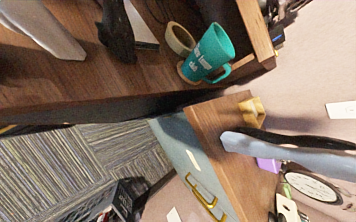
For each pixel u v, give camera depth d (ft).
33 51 0.259
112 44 0.340
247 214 0.438
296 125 0.936
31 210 1.313
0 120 0.313
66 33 0.254
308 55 0.701
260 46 0.463
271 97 0.989
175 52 0.652
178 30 0.654
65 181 1.546
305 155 0.225
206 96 1.736
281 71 0.846
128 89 0.397
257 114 0.945
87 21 0.357
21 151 1.364
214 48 0.392
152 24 0.572
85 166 1.721
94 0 0.391
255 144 0.321
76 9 0.344
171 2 0.765
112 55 0.387
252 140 0.334
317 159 0.205
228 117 0.545
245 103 0.654
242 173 0.499
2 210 1.195
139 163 2.282
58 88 0.273
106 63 0.366
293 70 0.789
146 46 0.487
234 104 0.655
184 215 1.508
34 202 1.339
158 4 0.636
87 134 1.830
